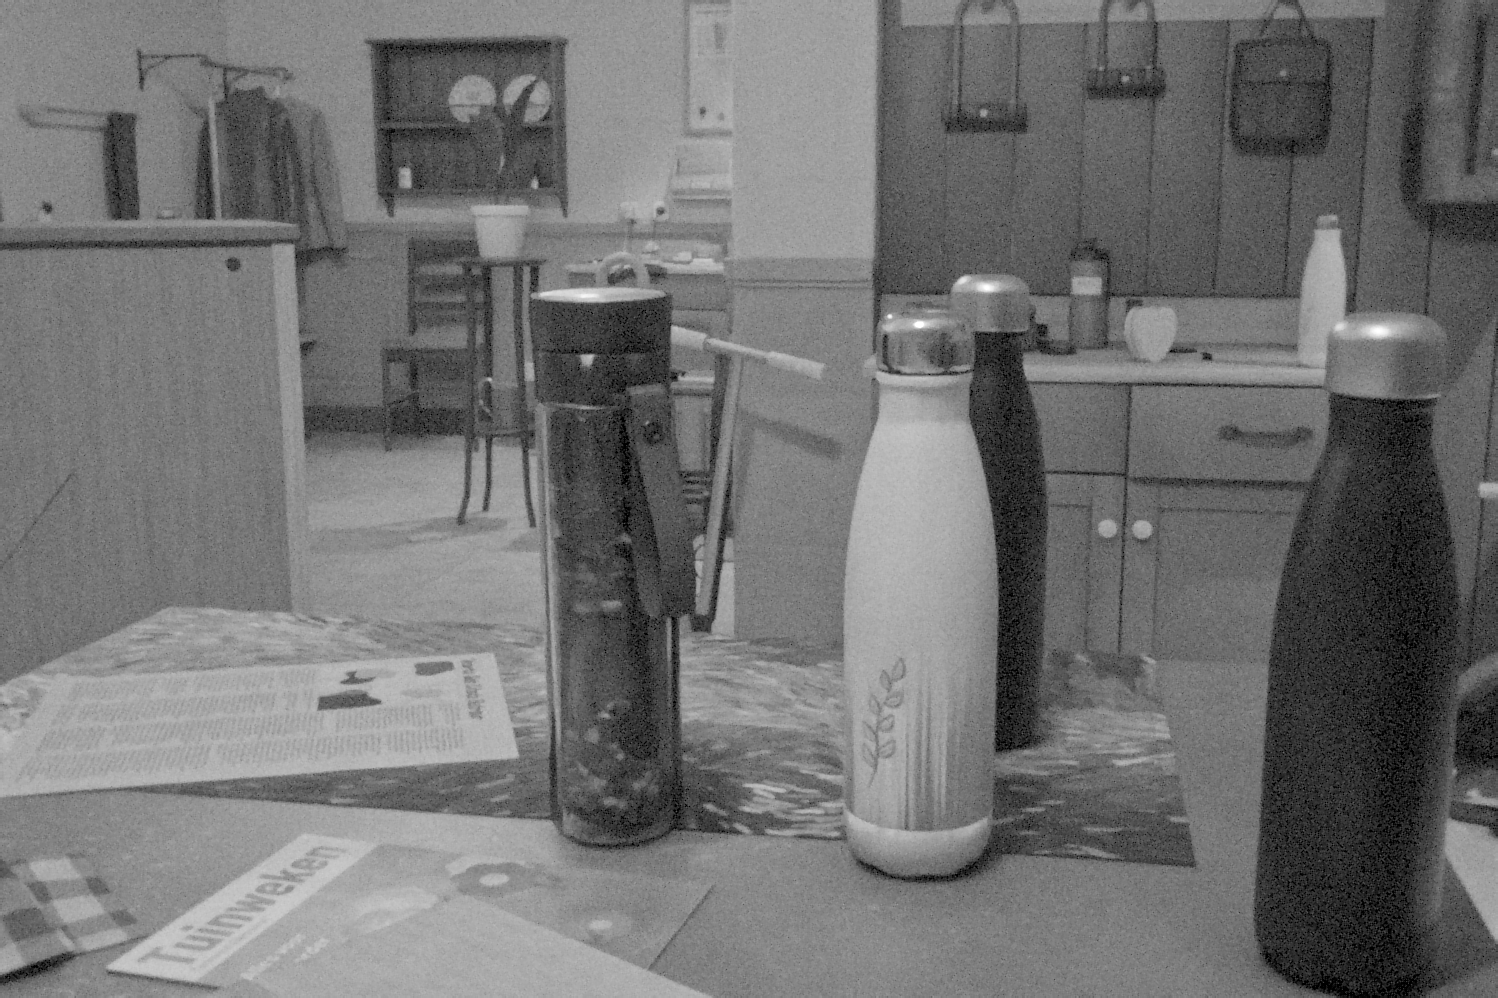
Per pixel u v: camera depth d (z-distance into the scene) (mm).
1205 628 2886
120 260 2274
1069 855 776
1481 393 3103
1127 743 935
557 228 7317
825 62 3110
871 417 2917
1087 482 2869
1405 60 3020
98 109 6473
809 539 3289
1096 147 3147
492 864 763
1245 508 2828
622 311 726
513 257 5404
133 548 2346
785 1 3102
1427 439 614
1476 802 2991
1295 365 2831
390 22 7297
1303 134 2992
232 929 695
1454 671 621
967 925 704
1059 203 3179
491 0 7197
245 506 2396
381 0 7286
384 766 896
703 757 912
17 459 2268
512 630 1167
